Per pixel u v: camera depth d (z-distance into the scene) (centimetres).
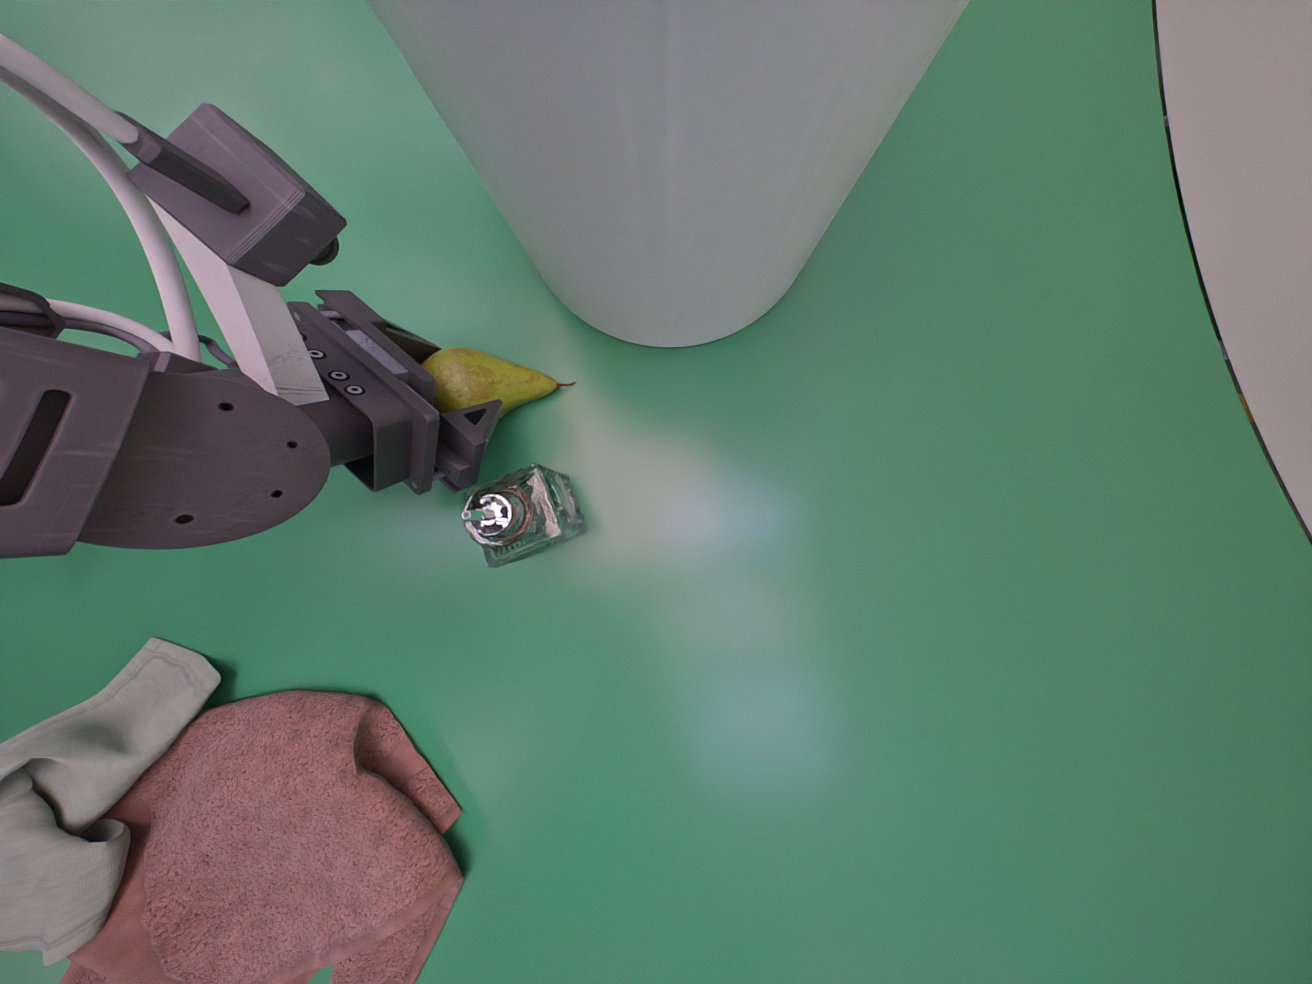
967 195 35.9
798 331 34.4
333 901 27.2
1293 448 32.1
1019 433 33.2
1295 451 32.1
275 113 36.5
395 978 28.1
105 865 26.9
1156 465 32.9
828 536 32.0
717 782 29.7
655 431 33.2
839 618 31.2
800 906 28.9
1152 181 35.9
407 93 37.0
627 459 32.8
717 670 30.7
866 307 34.7
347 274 34.8
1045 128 36.6
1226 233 33.7
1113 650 31.1
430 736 30.1
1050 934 29.0
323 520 32.1
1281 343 32.0
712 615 31.2
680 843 29.2
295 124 36.4
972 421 33.3
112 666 30.9
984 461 32.9
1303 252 31.2
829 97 14.7
